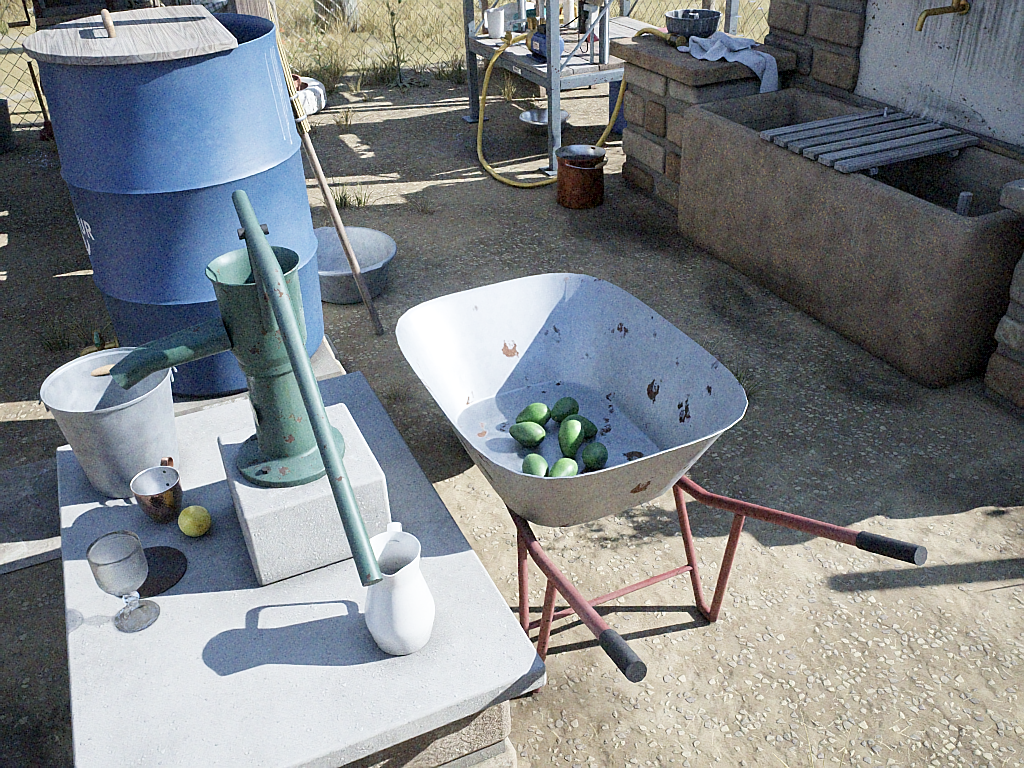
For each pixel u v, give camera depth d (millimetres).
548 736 1921
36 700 2050
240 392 2430
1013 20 3083
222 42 2003
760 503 2526
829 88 3906
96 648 1576
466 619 1600
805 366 3119
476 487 2633
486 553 2399
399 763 1547
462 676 1495
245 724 1432
